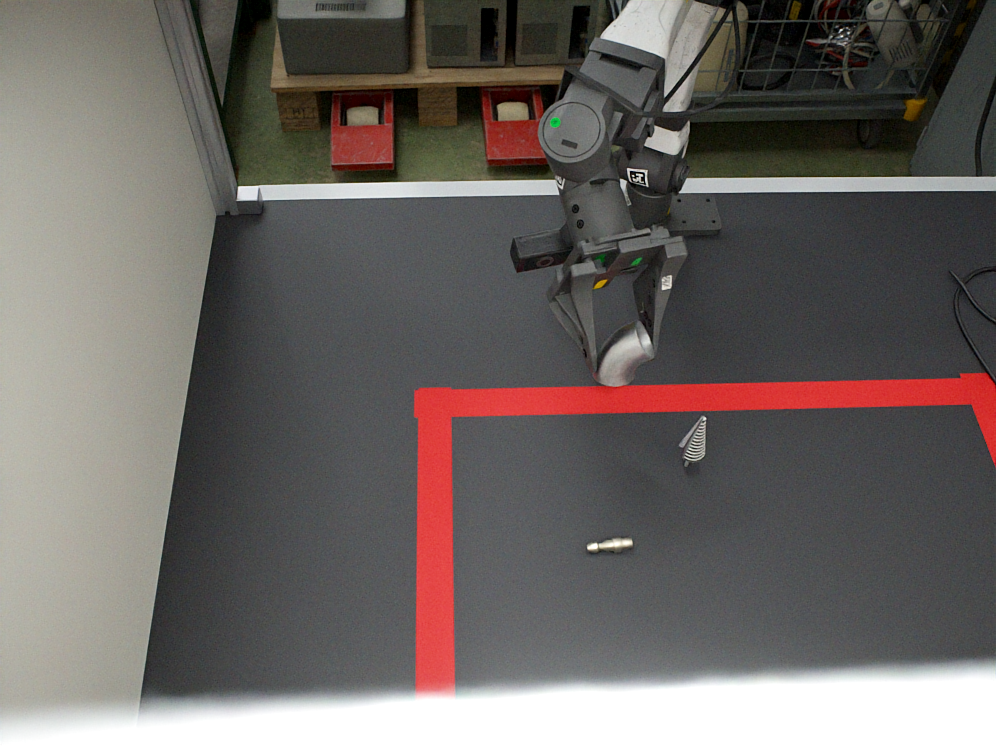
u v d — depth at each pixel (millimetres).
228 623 965
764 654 964
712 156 2422
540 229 1287
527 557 1017
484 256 1257
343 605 980
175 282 1084
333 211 1295
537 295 1222
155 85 1021
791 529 1045
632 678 946
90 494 811
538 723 64
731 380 1156
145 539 953
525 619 978
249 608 975
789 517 1053
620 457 1090
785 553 1028
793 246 1284
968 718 64
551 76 2355
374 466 1074
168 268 1058
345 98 2400
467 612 980
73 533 771
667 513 1051
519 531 1034
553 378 1149
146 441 966
